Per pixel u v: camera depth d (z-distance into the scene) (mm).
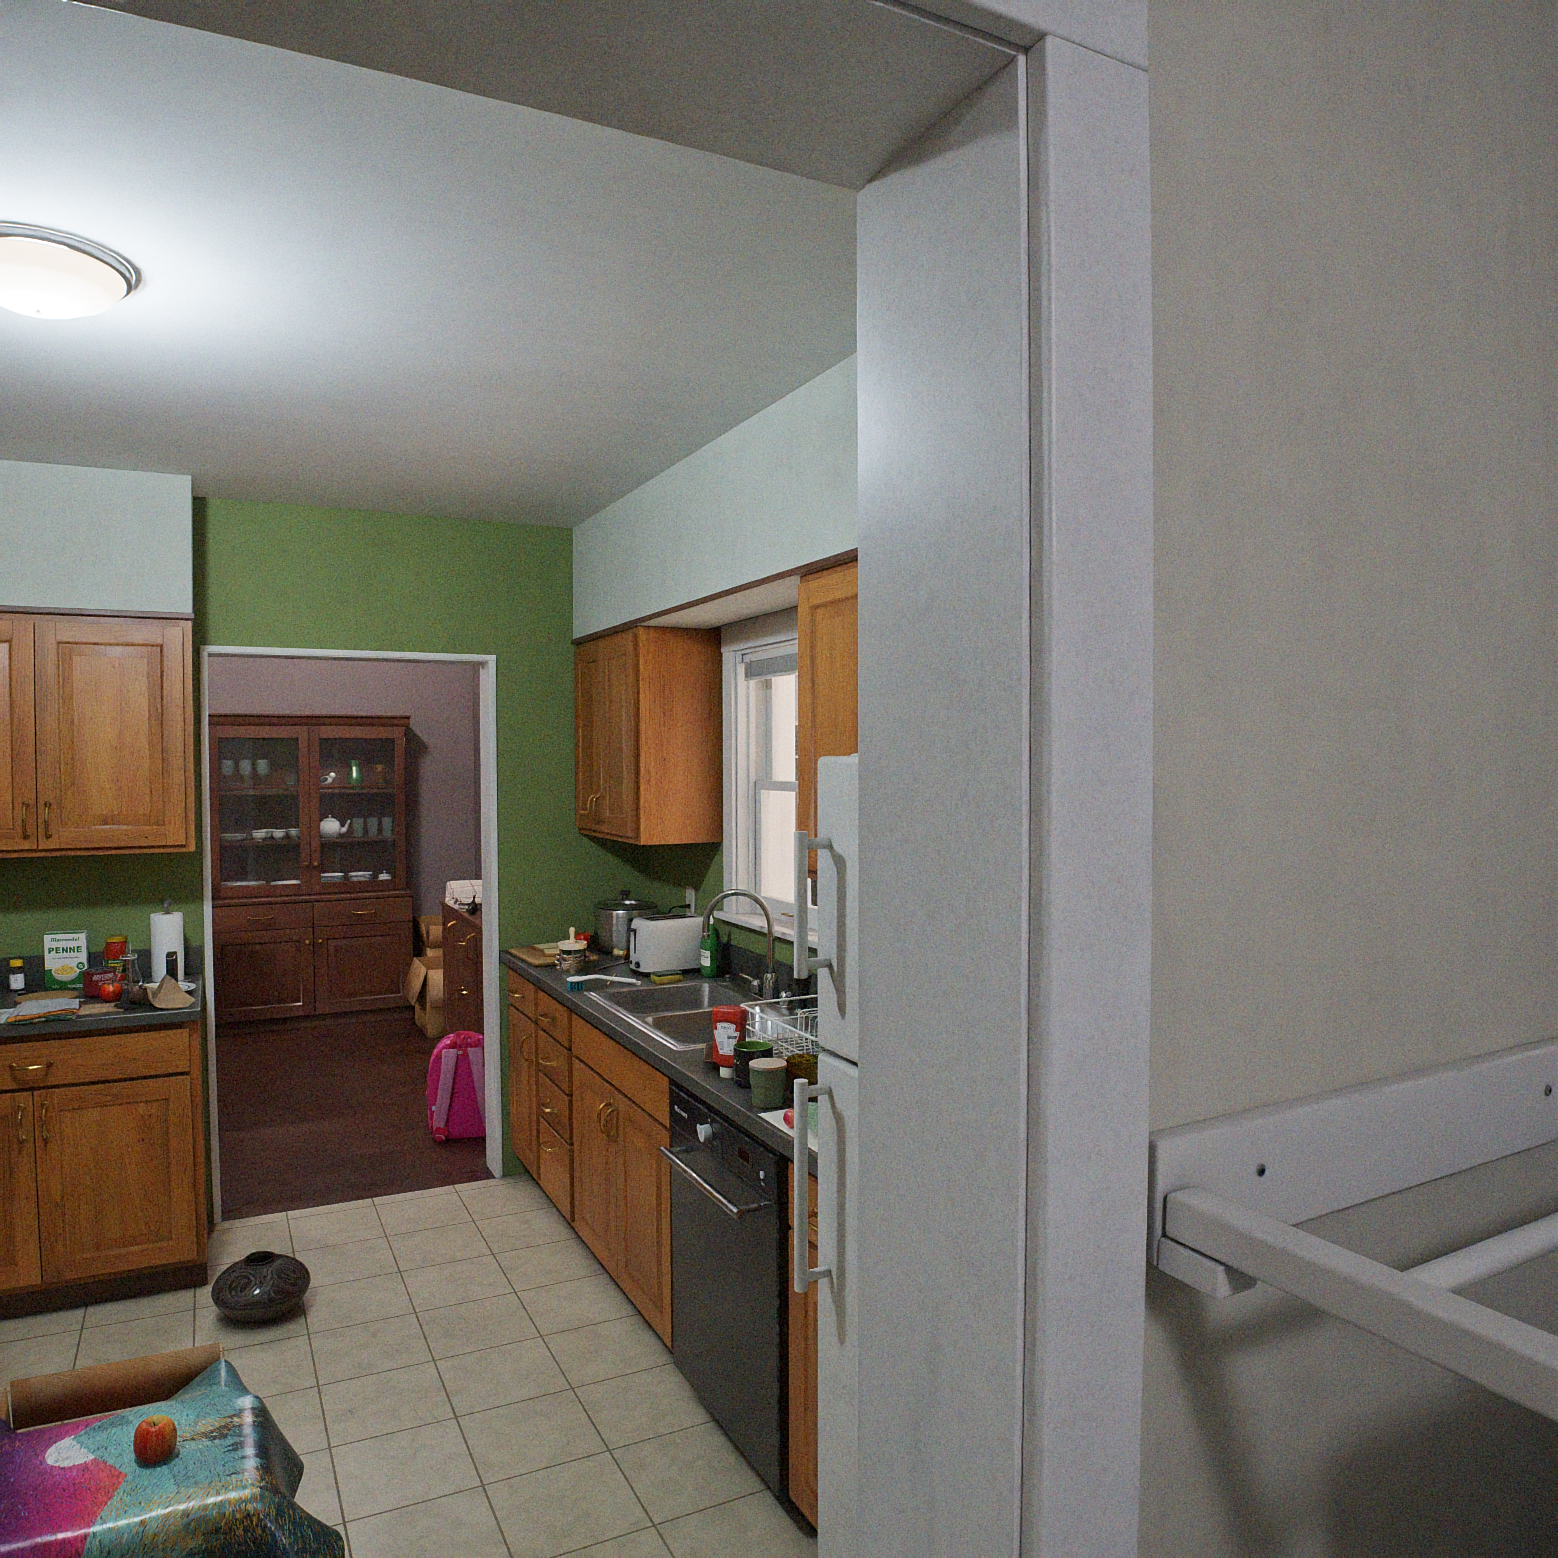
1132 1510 589
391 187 1776
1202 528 618
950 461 612
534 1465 2595
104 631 3480
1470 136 731
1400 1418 727
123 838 3519
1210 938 628
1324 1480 692
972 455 594
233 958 6664
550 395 2842
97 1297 3340
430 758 7633
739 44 545
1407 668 706
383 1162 4590
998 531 576
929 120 613
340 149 1657
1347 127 671
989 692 585
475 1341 3166
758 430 2994
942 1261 629
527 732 4449
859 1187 718
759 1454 2404
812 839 1754
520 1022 4236
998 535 576
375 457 3412
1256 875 644
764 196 1823
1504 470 753
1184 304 608
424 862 7631
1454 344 724
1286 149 645
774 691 3915
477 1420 2776
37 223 1856
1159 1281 618
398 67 565
